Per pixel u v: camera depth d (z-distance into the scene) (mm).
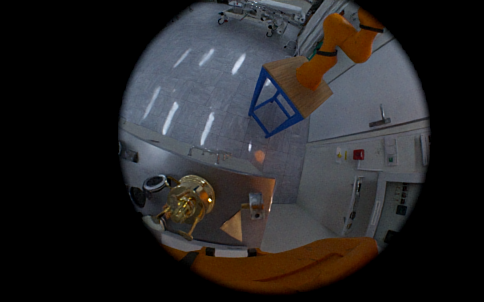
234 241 181
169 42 803
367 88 651
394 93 410
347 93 885
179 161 174
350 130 791
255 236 204
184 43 926
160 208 127
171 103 838
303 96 510
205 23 1097
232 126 1098
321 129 1199
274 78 468
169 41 801
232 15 1086
